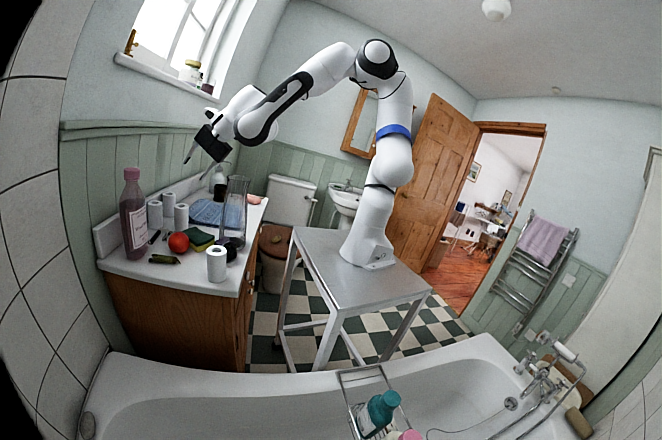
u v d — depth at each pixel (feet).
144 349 1.060
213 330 1.290
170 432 0.722
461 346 2.381
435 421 2.198
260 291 4.411
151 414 0.615
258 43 3.122
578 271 3.214
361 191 6.366
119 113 0.737
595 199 3.090
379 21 4.170
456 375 2.266
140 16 0.600
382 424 1.010
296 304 4.499
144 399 0.600
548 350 3.296
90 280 0.620
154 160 1.343
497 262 5.268
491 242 12.720
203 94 1.898
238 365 1.658
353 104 5.350
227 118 1.512
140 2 0.387
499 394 1.916
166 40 1.111
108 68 0.464
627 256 1.662
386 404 1.021
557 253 3.642
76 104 0.332
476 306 5.542
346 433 1.812
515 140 10.244
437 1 2.856
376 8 3.648
